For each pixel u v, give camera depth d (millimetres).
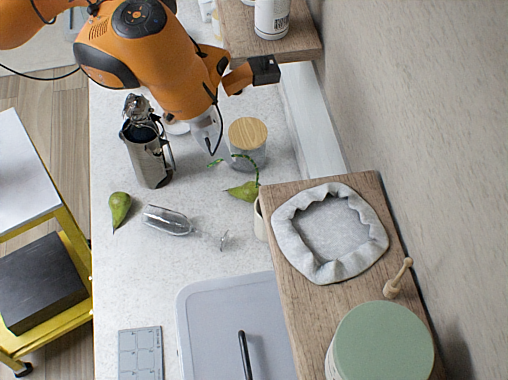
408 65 710
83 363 2079
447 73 608
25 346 1906
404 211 802
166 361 1205
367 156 938
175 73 712
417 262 779
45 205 1397
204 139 820
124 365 1191
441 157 655
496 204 545
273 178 1472
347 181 870
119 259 1338
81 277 2038
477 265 603
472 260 613
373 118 878
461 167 608
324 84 1154
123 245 1359
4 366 2065
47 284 1913
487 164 551
